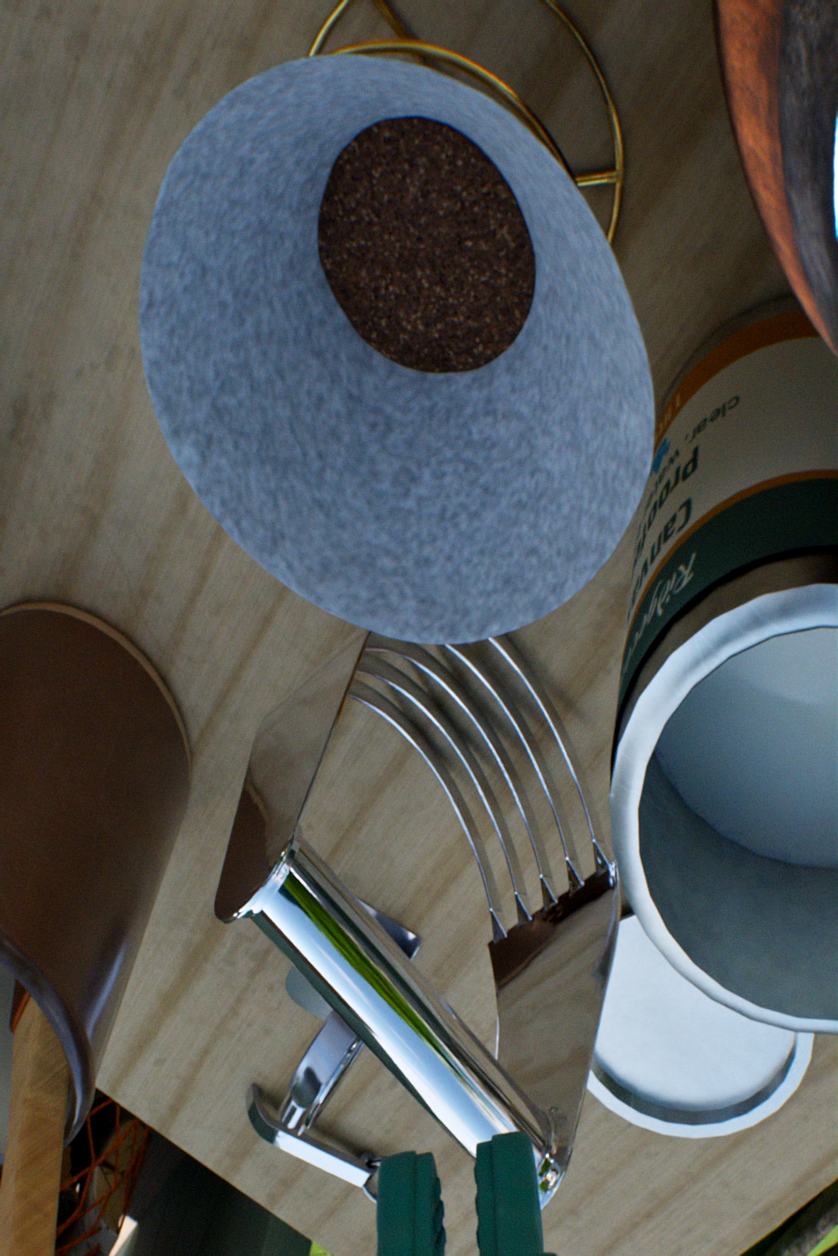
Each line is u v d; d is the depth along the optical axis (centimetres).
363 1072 58.0
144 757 46.1
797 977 35.3
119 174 37.4
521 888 46.3
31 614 46.7
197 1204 163.4
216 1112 62.2
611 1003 51.7
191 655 47.3
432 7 32.6
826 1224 138.5
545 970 44.6
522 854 48.8
